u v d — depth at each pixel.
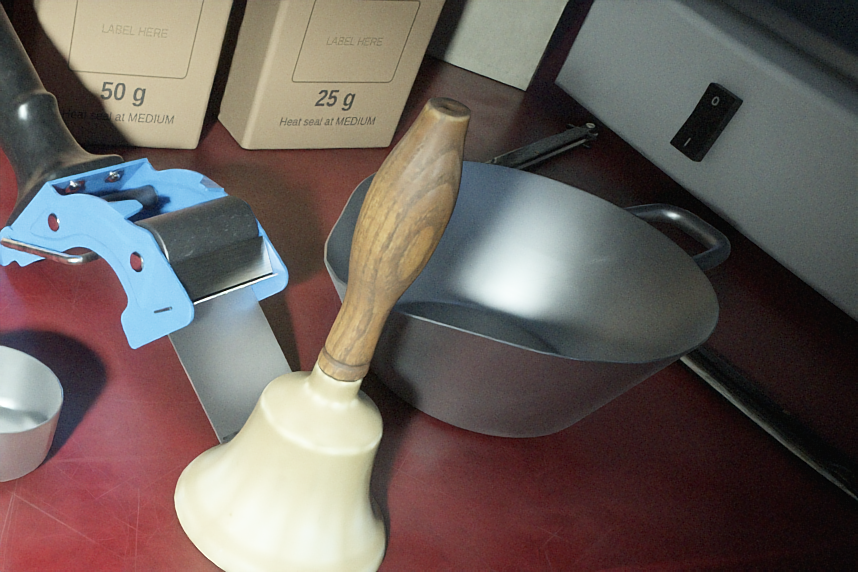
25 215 0.501
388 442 0.488
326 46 0.630
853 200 0.606
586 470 0.500
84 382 0.478
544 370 0.452
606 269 0.546
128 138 0.629
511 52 0.782
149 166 0.513
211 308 0.479
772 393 0.571
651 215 0.549
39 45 0.581
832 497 0.517
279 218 0.610
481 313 0.572
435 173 0.332
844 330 0.627
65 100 0.604
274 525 0.406
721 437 0.536
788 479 0.521
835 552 0.497
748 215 0.657
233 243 0.471
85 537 0.413
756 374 0.581
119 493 0.433
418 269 0.354
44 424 0.406
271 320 0.539
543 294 0.563
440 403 0.492
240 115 0.654
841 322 0.633
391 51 0.648
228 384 0.474
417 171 0.332
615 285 0.543
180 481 0.438
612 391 0.474
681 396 0.555
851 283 0.610
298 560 0.409
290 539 0.407
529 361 0.448
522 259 0.564
